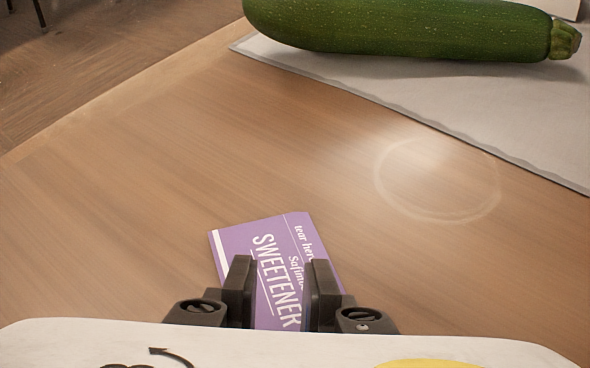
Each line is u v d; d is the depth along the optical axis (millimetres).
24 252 204
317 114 269
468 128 256
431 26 277
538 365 70
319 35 282
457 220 211
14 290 189
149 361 63
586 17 358
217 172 238
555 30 273
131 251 204
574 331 169
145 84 297
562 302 178
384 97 278
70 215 220
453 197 221
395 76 293
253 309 140
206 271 196
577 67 301
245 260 149
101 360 62
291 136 256
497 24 276
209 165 242
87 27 2082
